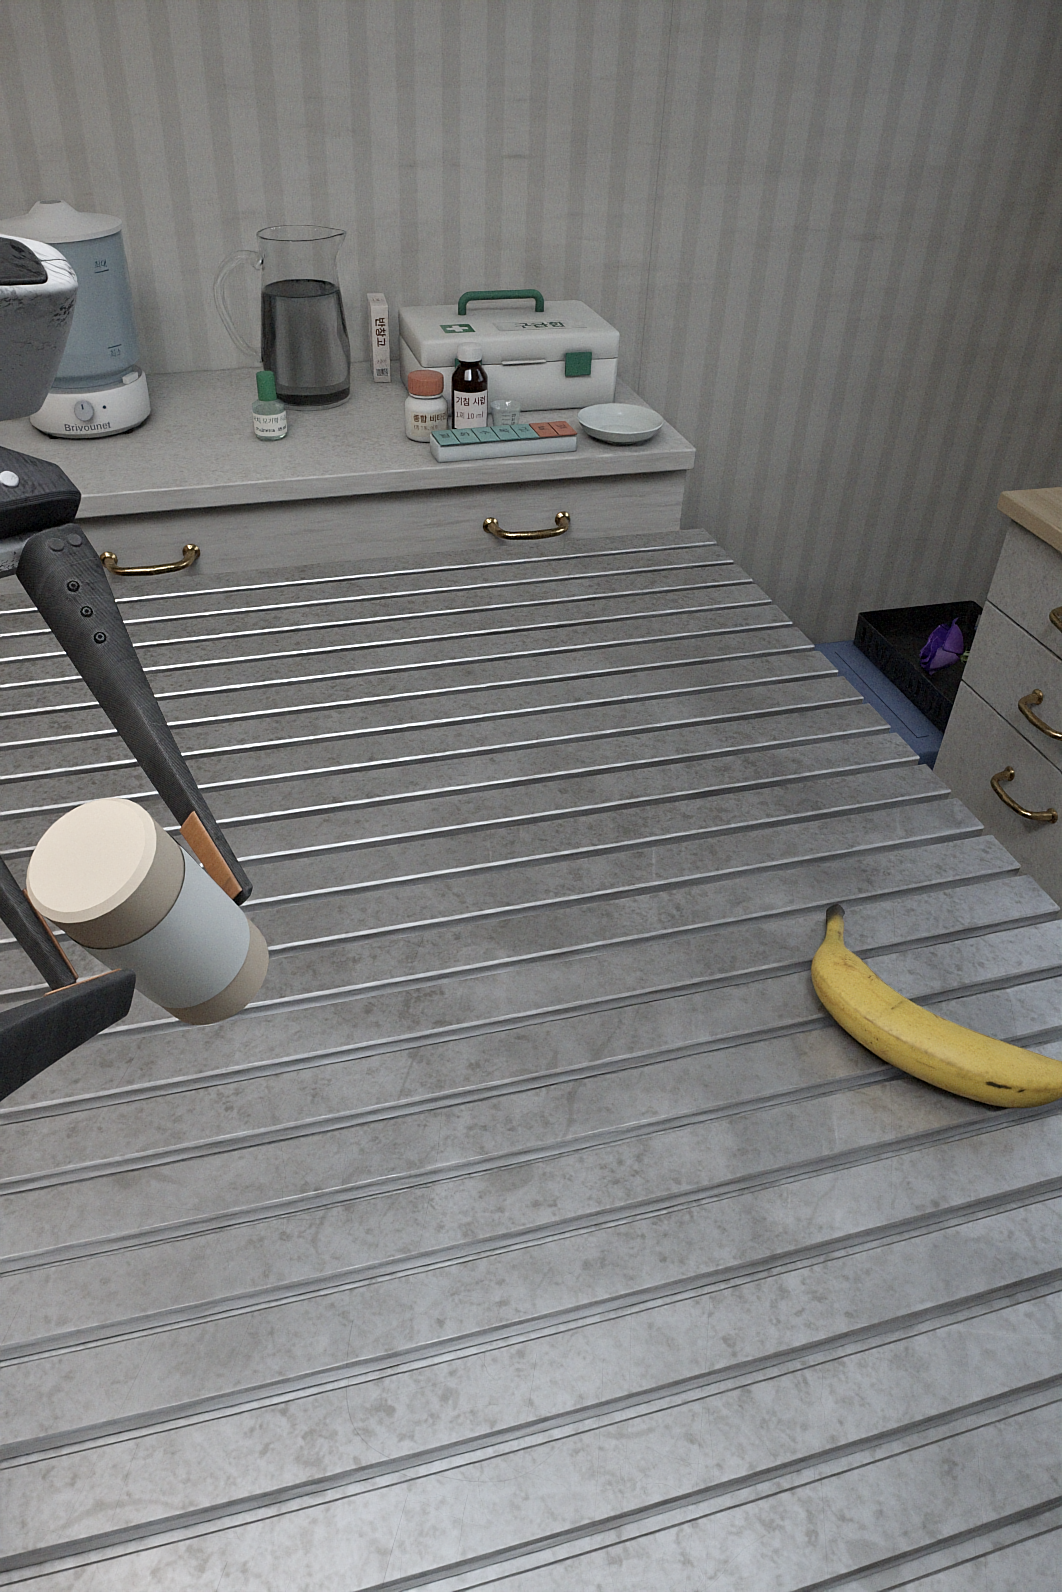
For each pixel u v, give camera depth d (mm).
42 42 1317
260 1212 559
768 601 1094
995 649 1519
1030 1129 606
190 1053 631
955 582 2221
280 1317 511
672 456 1398
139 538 1298
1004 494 1427
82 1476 453
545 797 831
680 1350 505
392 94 1453
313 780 839
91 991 234
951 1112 614
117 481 1264
